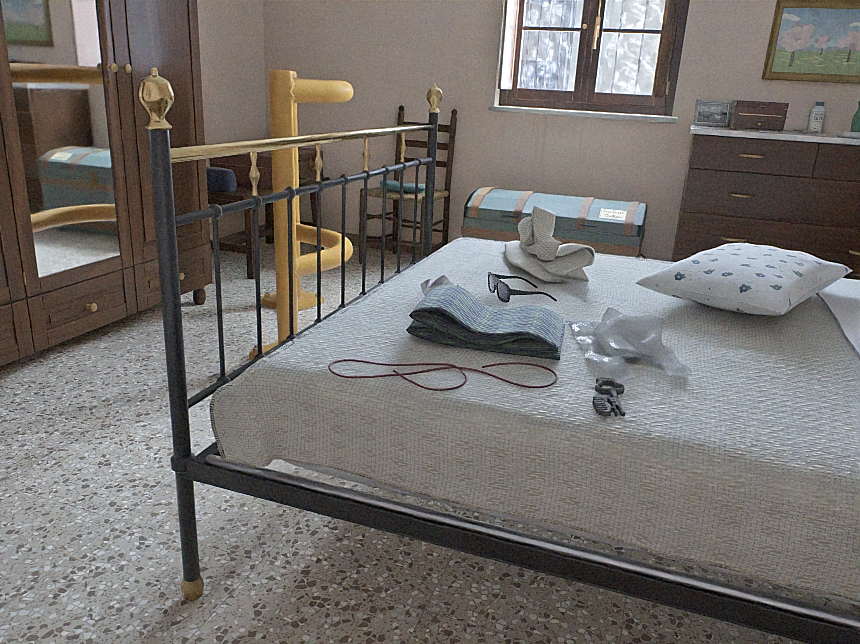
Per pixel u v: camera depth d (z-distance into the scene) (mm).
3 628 1356
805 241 3258
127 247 2725
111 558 1565
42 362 2566
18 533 1631
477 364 1332
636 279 2003
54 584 1477
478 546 1169
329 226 4650
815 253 3259
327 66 4328
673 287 1715
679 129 3769
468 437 1145
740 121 3327
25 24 2172
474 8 3938
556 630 1426
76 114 2407
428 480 1201
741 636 1437
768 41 3514
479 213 3585
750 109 3304
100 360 2610
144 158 2741
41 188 2319
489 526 1193
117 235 2674
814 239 3243
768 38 3511
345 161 4474
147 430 2125
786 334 1601
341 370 1290
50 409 2221
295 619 1418
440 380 1270
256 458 1237
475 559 1627
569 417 1154
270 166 3736
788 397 1279
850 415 1197
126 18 2551
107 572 1521
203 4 3831
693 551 1078
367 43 4201
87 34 2399
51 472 1880
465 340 1396
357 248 4554
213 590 1485
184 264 3079
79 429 2109
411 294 1742
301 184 4060
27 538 1615
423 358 1367
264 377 1267
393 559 1612
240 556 1594
